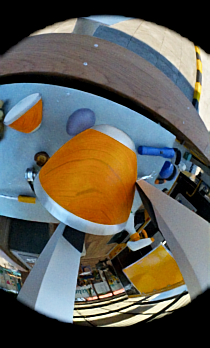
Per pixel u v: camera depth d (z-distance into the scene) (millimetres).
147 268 1841
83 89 382
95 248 3028
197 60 758
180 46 600
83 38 118
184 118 347
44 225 1045
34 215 376
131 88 242
